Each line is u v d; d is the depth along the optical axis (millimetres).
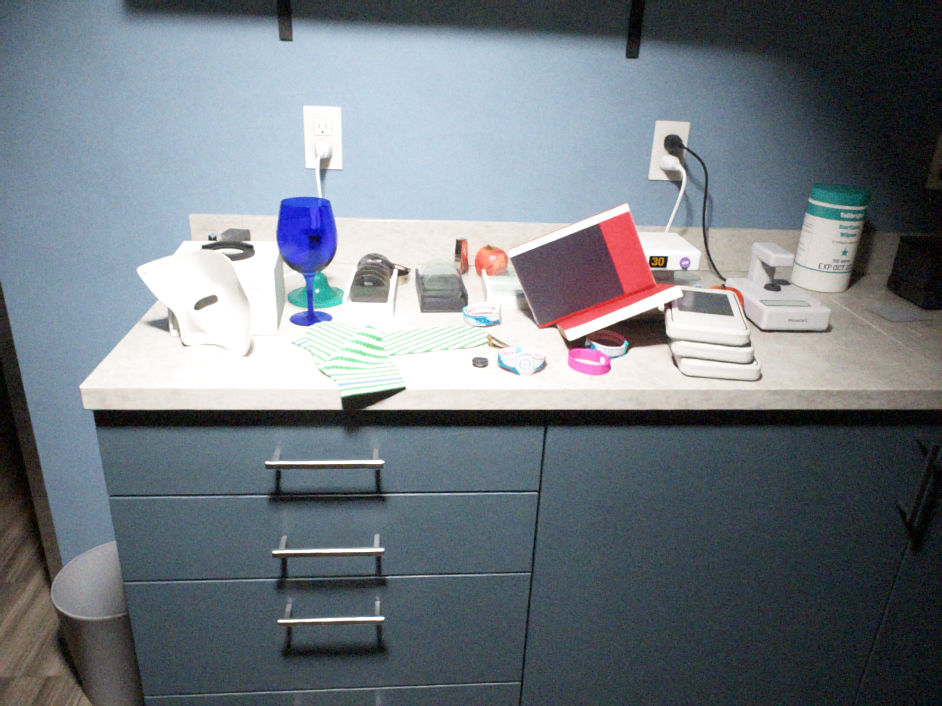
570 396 1024
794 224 1572
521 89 1411
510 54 1385
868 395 1069
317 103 1387
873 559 1223
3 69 1315
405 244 1491
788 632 1271
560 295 1187
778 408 1063
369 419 1032
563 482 1104
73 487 1659
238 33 1328
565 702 1287
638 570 1185
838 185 1476
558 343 1163
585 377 1052
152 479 1037
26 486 2308
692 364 1057
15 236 1431
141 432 1007
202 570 1106
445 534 1122
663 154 1479
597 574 1181
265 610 1147
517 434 1064
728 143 1490
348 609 1162
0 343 1511
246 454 1036
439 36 1361
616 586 1194
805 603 1248
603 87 1424
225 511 1069
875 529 1197
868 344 1226
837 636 1285
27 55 1310
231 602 1135
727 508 1152
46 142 1369
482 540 1133
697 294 1174
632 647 1251
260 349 1085
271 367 1031
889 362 1159
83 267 1467
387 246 1490
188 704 1209
